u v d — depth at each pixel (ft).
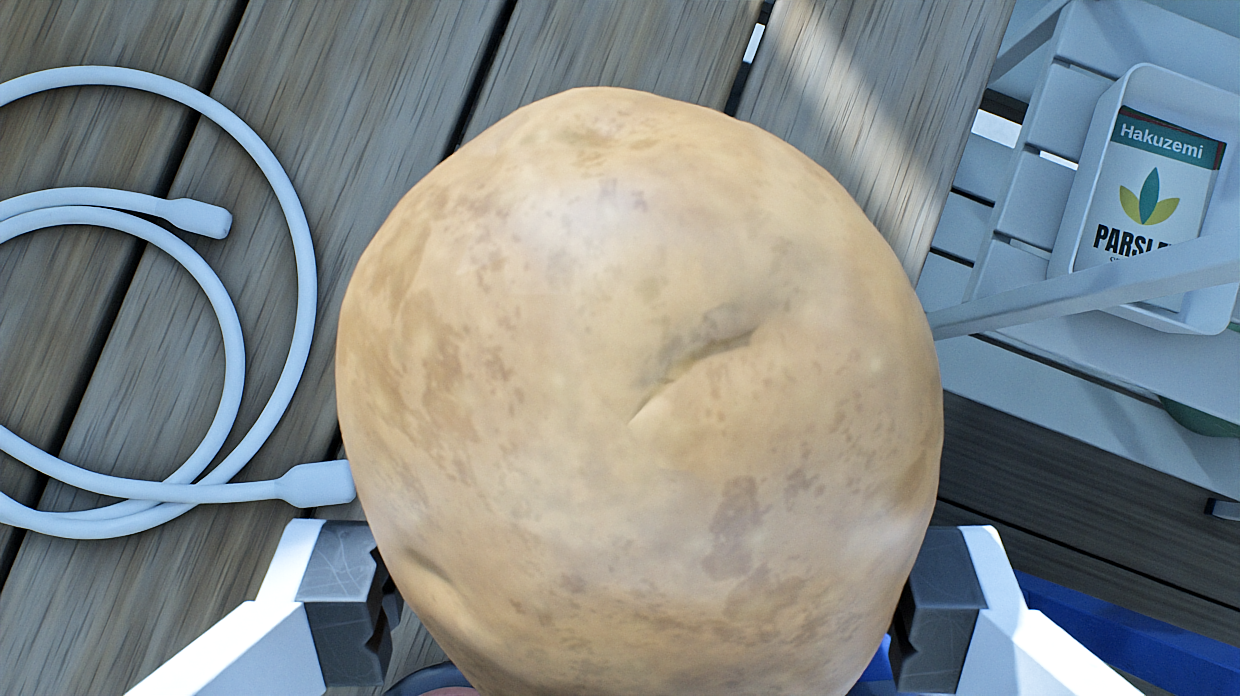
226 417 1.170
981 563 0.458
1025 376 3.203
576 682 0.393
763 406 0.320
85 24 1.211
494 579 0.361
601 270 0.308
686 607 0.349
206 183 1.207
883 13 1.272
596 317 0.308
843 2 1.269
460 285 0.322
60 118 1.202
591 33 1.248
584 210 0.313
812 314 0.325
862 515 0.350
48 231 1.192
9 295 1.185
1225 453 3.225
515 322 0.314
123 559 1.173
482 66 1.263
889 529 0.363
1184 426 3.203
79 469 1.157
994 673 0.439
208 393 1.191
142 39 1.214
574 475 0.321
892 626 0.492
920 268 1.253
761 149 0.337
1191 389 2.180
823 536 0.346
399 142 1.224
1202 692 2.354
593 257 0.309
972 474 3.705
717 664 0.381
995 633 0.431
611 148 0.336
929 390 0.361
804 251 0.324
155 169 1.205
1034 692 0.419
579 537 0.332
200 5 1.221
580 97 0.361
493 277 0.317
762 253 0.315
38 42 1.207
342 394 0.382
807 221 0.328
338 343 0.382
